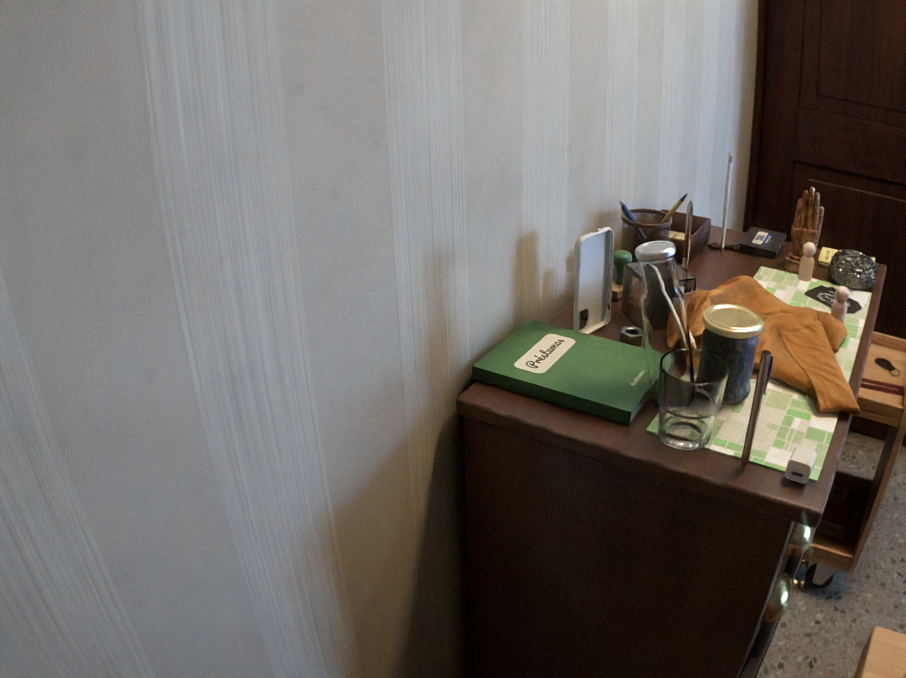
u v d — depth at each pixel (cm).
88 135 45.6
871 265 115.6
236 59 54.6
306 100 62.1
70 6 41.2
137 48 46.8
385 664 97.2
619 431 84.9
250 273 61.9
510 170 93.7
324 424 74.9
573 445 84.9
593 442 83.4
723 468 77.8
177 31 49.2
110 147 47.4
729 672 86.8
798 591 171.5
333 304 71.9
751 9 181.9
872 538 185.0
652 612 90.0
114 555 55.2
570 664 103.2
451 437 97.3
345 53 64.4
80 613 52.8
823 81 193.7
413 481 91.9
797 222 121.5
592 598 94.9
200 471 61.9
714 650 86.7
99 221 48.2
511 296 101.8
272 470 69.8
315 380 72.3
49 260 45.4
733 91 178.8
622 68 116.0
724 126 177.1
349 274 72.8
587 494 88.2
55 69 41.9
